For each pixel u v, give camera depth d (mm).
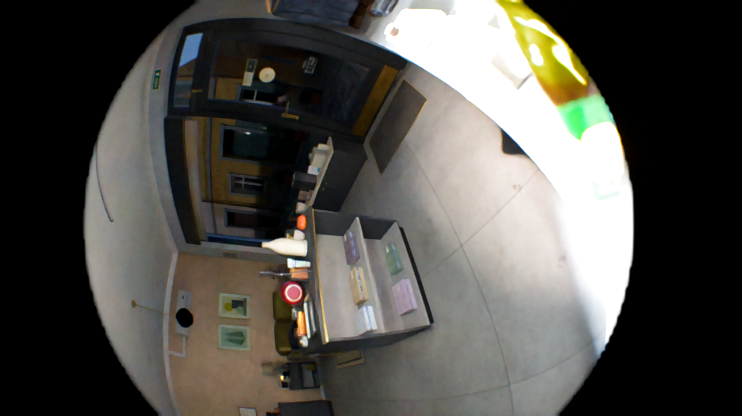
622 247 64
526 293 844
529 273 850
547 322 691
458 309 1232
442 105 1514
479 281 1130
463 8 221
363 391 2072
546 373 576
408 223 1810
